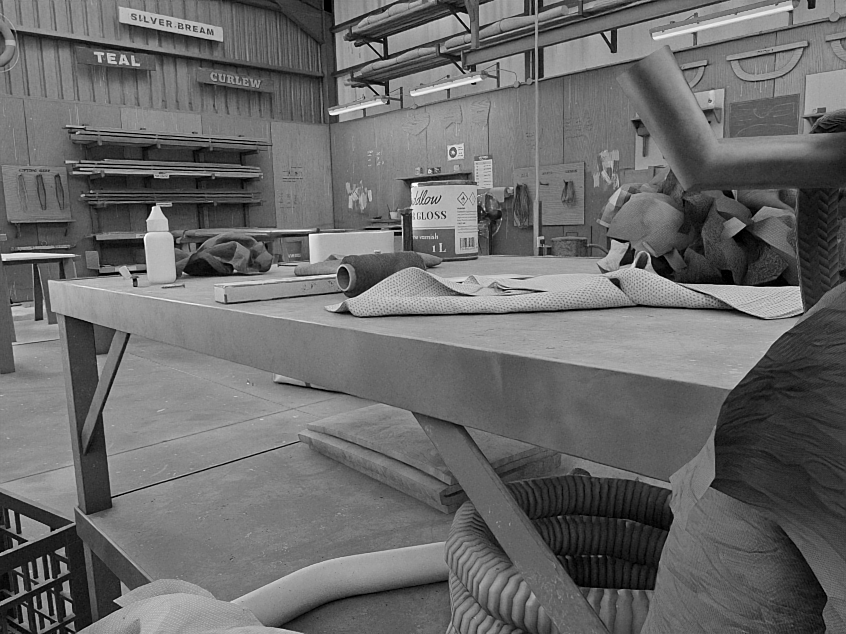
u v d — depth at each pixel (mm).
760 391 133
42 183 7729
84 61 8074
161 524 850
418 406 354
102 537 823
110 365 747
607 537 642
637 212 551
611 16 5879
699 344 318
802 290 147
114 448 2445
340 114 10745
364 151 10065
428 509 872
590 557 660
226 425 2692
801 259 146
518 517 323
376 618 634
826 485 124
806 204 144
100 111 8195
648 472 258
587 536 641
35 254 5429
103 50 8216
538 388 293
